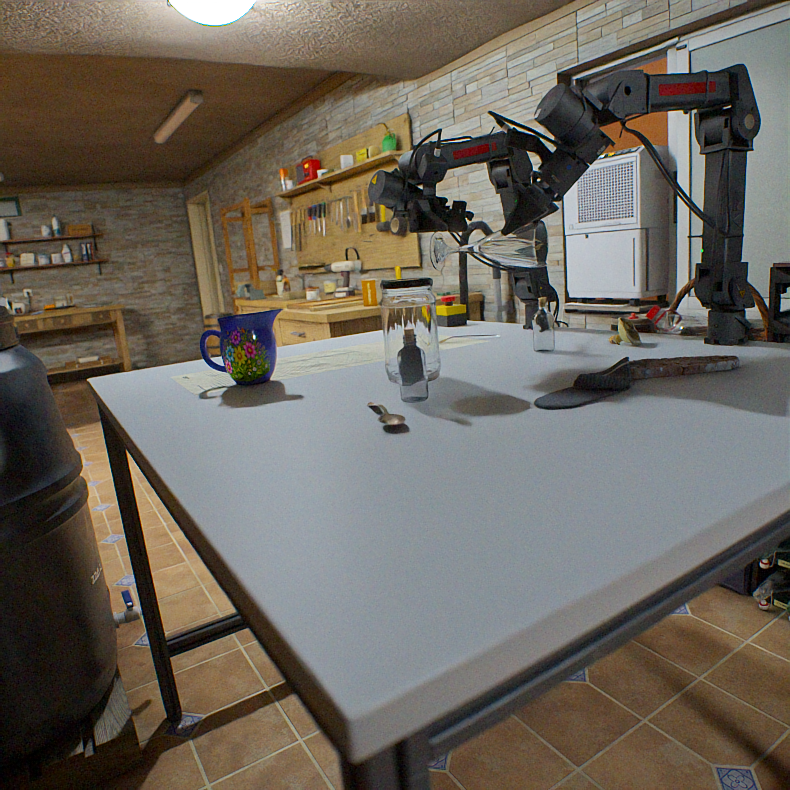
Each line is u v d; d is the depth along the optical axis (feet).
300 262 15.670
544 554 1.277
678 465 1.694
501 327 4.985
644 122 12.764
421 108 10.330
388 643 1.027
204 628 4.957
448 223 3.746
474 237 9.848
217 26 7.247
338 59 8.909
